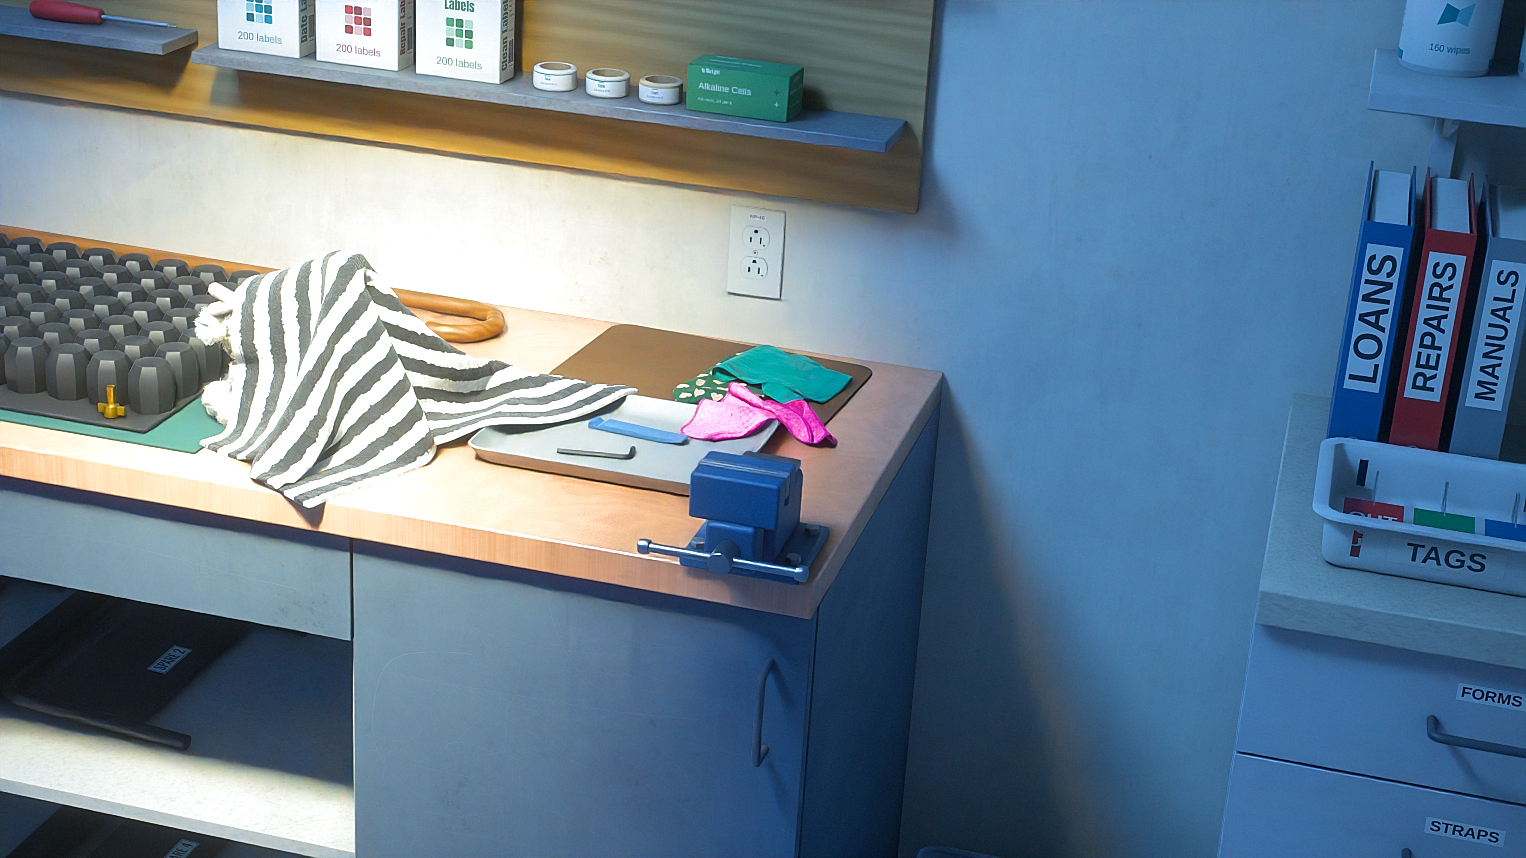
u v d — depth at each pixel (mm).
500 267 2919
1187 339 2706
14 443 2422
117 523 2432
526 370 2604
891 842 2990
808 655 2261
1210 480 2760
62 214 3069
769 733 2304
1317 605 2166
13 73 2993
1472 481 2361
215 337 2455
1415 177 2496
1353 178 2588
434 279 2951
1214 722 2871
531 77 2769
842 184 2736
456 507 2337
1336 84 2557
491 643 2357
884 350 2816
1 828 3070
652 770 2358
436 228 2925
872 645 2604
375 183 2926
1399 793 2228
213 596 2432
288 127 2911
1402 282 2333
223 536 2401
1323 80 2559
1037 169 2683
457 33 2717
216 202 2999
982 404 2806
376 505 2330
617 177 2832
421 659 2388
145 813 2604
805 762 2328
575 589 2307
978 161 2699
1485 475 2356
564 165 2826
